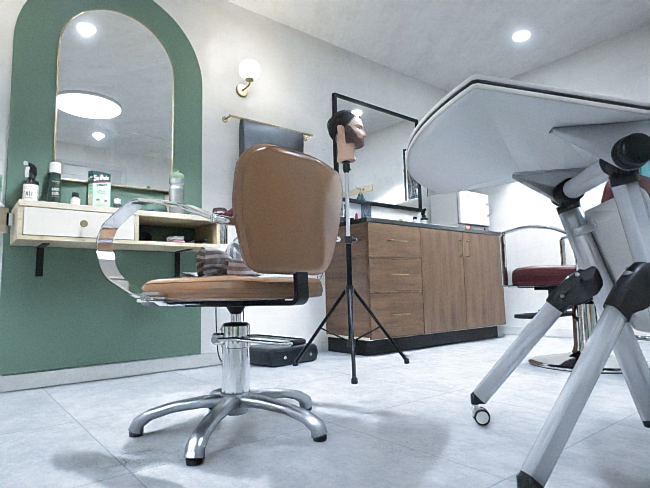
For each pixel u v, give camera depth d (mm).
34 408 1740
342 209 3292
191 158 2717
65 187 2285
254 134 2912
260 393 1462
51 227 1970
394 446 1220
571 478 990
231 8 3014
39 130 2238
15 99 2188
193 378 2287
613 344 873
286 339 1404
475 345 3343
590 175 1064
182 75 2732
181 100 2713
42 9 2297
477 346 3282
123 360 2376
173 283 1281
